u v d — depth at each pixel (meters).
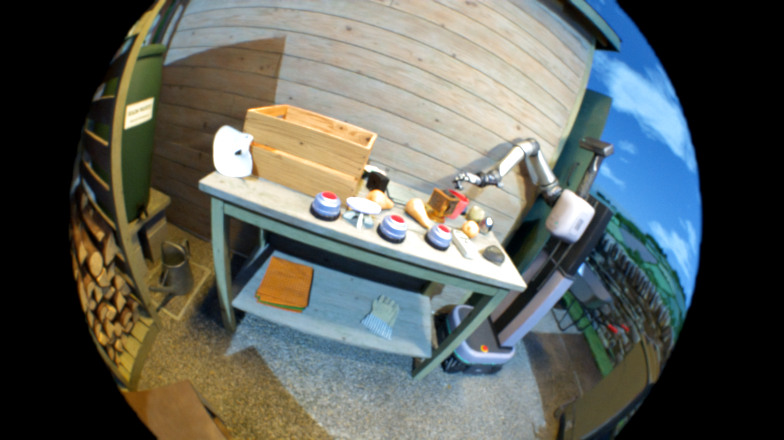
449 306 1.588
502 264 0.831
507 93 0.943
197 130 0.986
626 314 1.712
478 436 0.843
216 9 0.650
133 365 0.367
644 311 1.415
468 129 1.037
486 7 0.734
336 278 1.283
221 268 0.740
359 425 0.801
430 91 0.958
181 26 0.629
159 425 0.144
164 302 0.824
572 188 1.188
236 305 0.879
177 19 0.580
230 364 0.801
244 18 0.723
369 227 0.705
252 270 1.078
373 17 0.789
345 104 0.983
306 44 0.839
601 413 0.515
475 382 1.192
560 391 1.186
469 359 1.119
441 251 0.742
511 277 0.770
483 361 1.131
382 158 1.105
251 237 1.307
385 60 0.892
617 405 0.417
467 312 1.385
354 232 0.653
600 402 0.615
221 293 0.805
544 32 0.754
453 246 0.804
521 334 1.140
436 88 0.951
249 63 0.854
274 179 0.707
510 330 1.167
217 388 0.664
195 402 0.328
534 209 1.455
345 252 0.706
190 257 1.160
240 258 1.368
